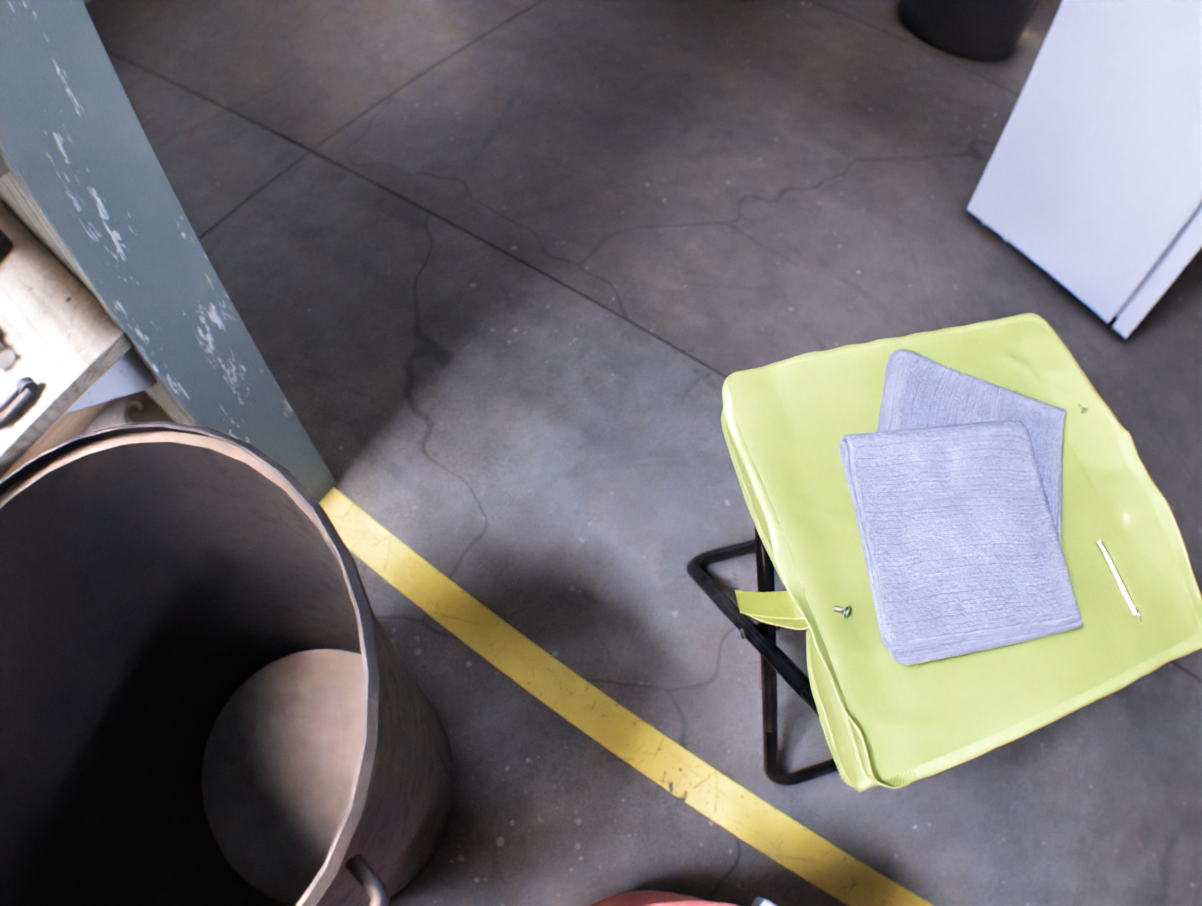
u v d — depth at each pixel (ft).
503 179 4.977
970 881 2.830
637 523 3.723
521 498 3.779
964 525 1.967
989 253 4.769
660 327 4.338
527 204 4.848
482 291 4.457
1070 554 2.066
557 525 3.710
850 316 4.422
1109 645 1.901
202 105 5.571
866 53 6.037
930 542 1.941
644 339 4.292
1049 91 3.834
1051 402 2.346
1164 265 3.838
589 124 5.308
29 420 2.058
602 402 4.073
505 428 3.981
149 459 1.944
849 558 2.066
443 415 4.016
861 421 2.292
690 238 4.711
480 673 3.331
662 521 3.730
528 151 5.135
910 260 4.689
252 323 4.332
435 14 6.216
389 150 5.154
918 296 4.529
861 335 4.350
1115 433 2.219
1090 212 4.091
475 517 3.722
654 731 3.212
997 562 1.919
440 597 3.508
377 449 3.904
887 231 4.820
